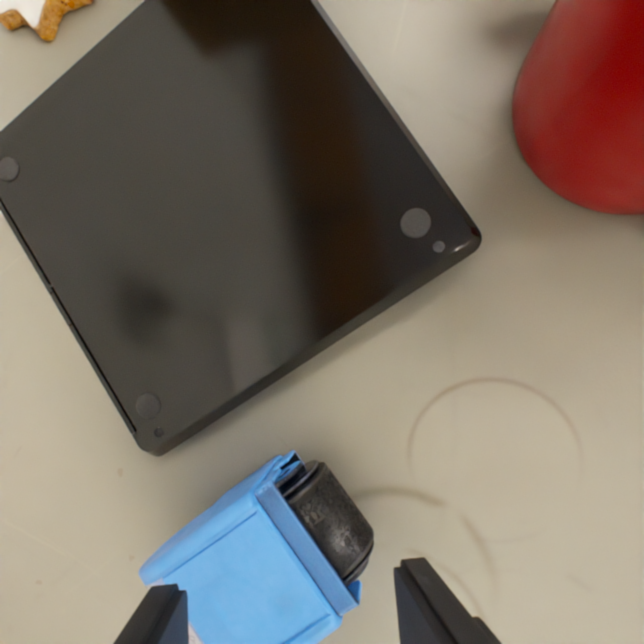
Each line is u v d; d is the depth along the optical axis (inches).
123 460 7.11
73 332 6.32
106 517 7.20
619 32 3.33
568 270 5.75
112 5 6.95
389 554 6.30
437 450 6.14
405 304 6.17
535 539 5.92
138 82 6.02
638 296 5.60
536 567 5.92
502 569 6.01
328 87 5.51
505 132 5.86
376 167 5.42
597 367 5.71
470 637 2.42
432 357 6.12
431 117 6.04
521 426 5.91
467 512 6.08
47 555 7.44
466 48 5.93
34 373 7.40
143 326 6.10
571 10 3.91
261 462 6.65
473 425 6.03
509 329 5.91
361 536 5.27
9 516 7.58
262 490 5.10
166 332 6.03
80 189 6.24
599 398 5.72
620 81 3.58
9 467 7.55
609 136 4.13
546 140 5.04
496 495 6.00
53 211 6.34
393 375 6.23
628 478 5.68
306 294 5.63
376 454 6.30
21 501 7.52
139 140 6.04
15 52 7.33
